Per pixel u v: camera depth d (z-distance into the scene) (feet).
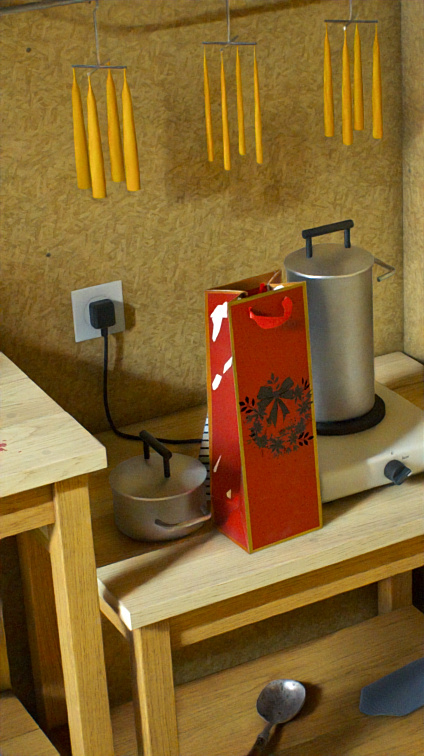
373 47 8.055
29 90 7.864
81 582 7.026
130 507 7.582
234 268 8.734
